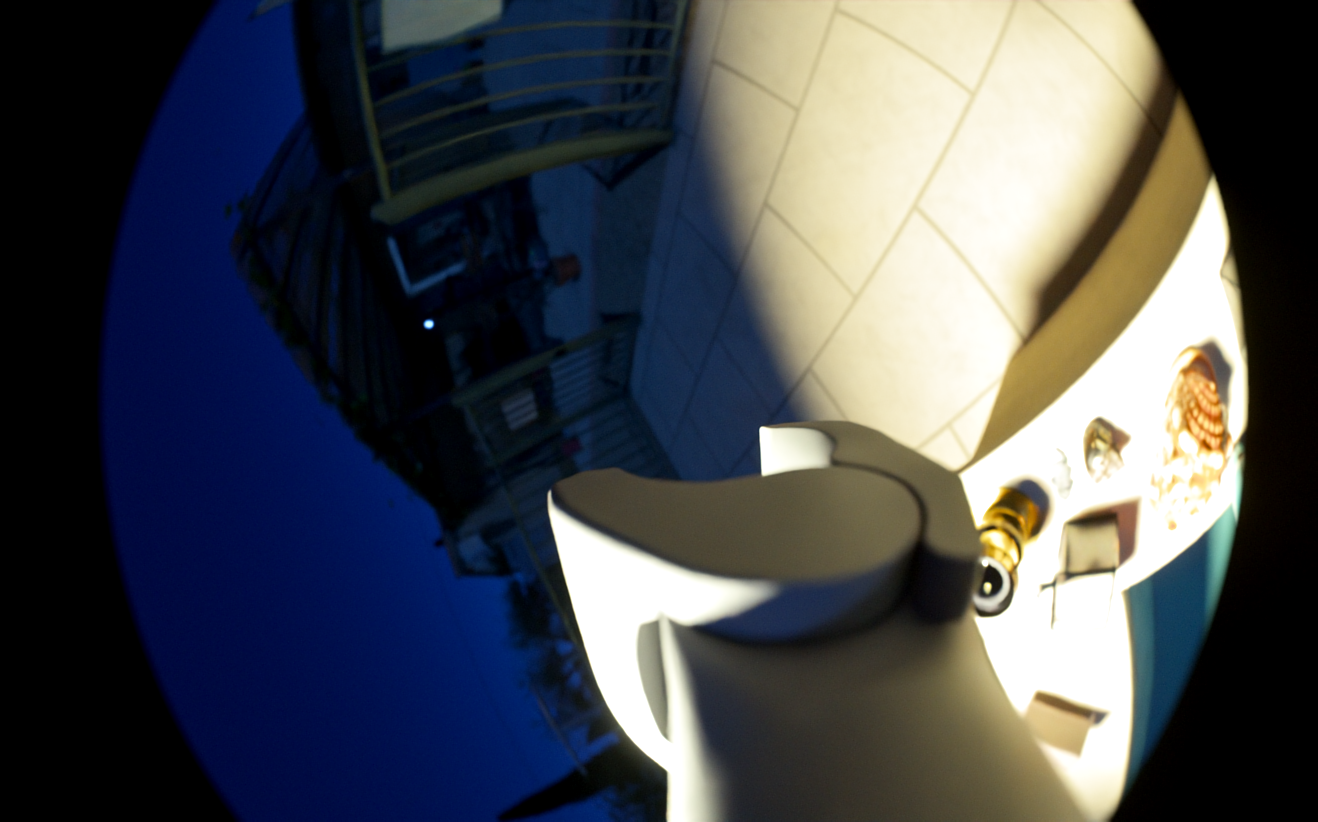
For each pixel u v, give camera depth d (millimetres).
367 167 1460
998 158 438
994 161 449
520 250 4713
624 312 2321
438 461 6126
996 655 301
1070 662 176
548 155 1049
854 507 61
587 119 1641
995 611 237
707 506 74
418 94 3448
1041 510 237
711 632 54
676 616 60
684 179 1346
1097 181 244
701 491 81
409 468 3774
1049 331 412
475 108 3879
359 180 3683
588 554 76
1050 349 362
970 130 465
